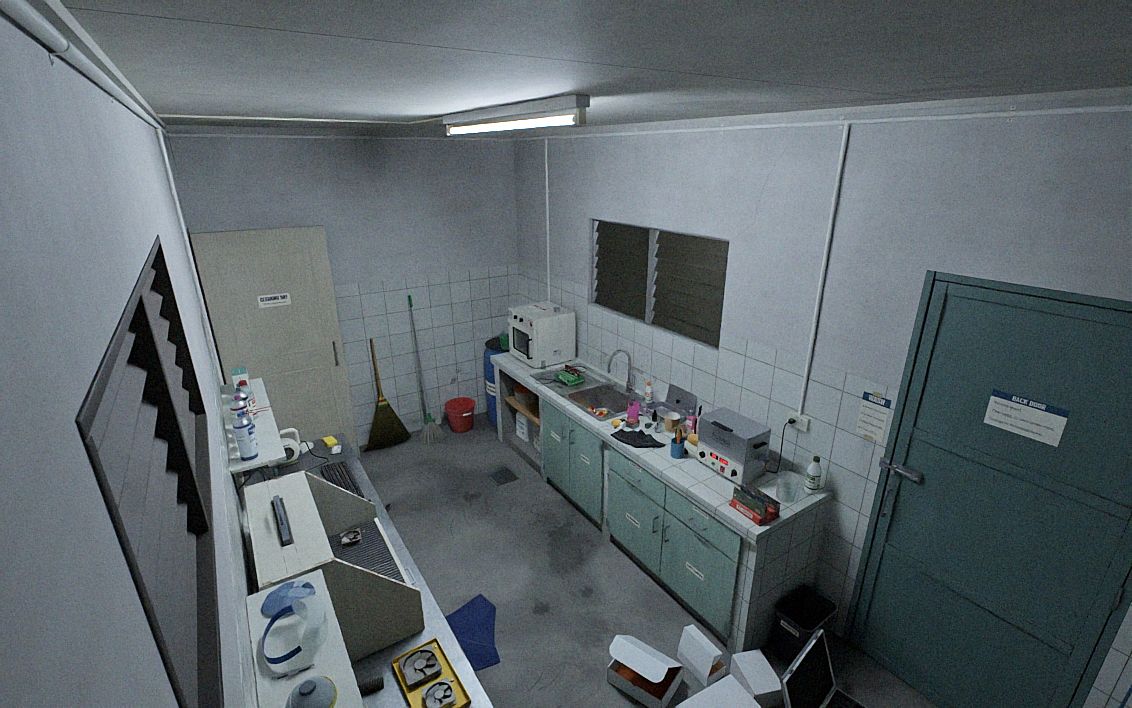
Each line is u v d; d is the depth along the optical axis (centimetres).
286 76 139.3
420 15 79.0
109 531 47.1
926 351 231.3
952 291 218.6
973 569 233.7
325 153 409.8
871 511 266.3
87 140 79.4
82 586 38.2
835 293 260.2
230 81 148.3
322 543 183.7
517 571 344.0
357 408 481.3
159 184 203.7
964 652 243.8
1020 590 220.2
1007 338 207.2
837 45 101.8
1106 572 195.0
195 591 98.9
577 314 456.1
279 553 179.1
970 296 213.7
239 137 377.7
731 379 326.1
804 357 281.4
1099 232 178.8
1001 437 215.3
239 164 382.2
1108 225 176.7
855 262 249.1
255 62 118.3
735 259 306.4
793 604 290.0
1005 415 212.6
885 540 264.7
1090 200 179.1
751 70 131.8
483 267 509.9
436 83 153.8
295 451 313.9
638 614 311.5
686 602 313.8
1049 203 187.9
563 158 429.1
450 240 484.3
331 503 236.4
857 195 242.4
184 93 176.3
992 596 229.5
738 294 309.4
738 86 162.7
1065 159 182.3
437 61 117.8
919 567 252.3
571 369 423.2
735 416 298.2
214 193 379.0
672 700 262.4
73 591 36.4
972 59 117.4
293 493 210.9
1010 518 218.2
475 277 508.0
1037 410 203.6
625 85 159.5
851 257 250.2
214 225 384.4
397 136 434.6
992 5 74.6
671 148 330.6
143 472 81.2
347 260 440.8
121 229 91.3
